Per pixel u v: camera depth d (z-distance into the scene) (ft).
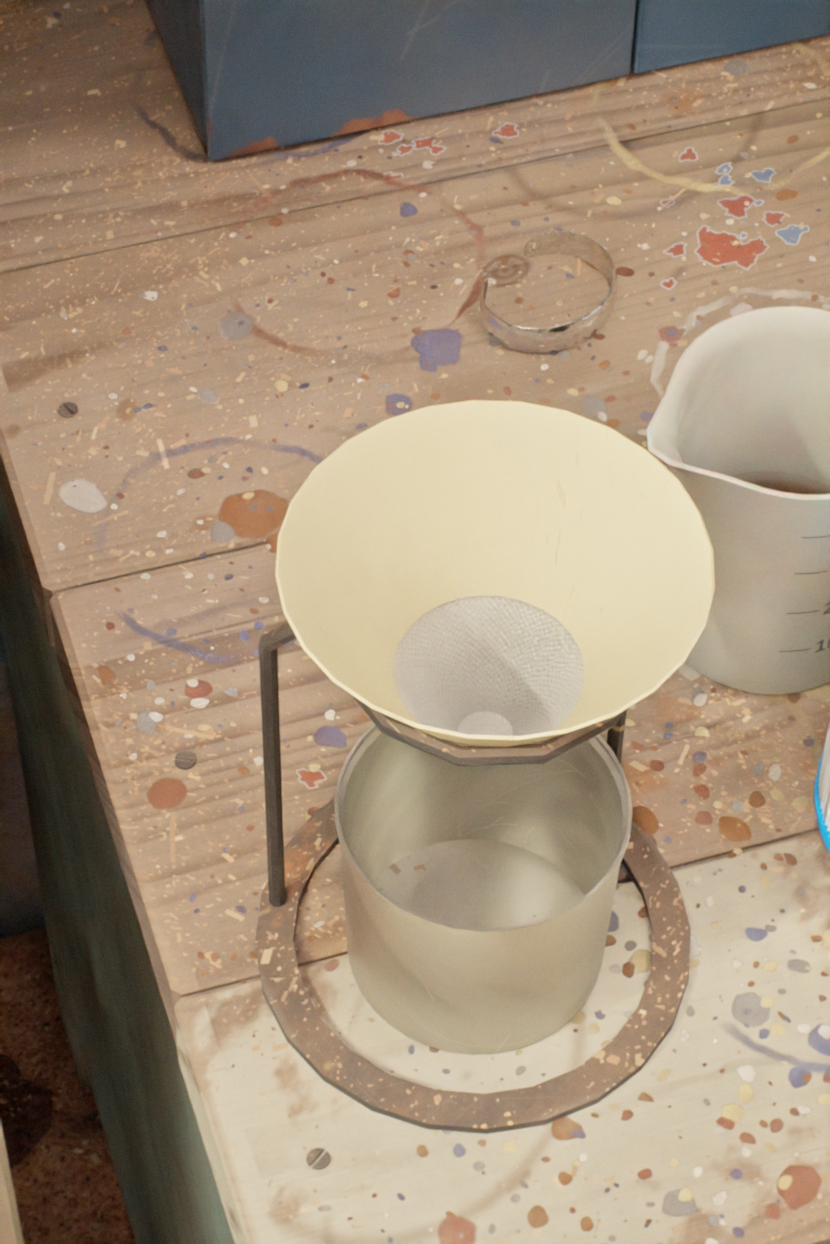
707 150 4.222
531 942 3.136
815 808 3.524
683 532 2.933
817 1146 3.257
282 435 3.881
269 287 4.045
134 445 3.867
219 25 3.993
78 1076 6.481
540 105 4.275
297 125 4.174
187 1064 3.364
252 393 3.926
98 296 4.030
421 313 4.019
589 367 3.962
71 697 3.740
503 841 3.486
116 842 3.608
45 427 3.884
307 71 4.103
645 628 2.942
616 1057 3.307
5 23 4.367
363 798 3.305
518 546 3.053
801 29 4.335
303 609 2.879
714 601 3.522
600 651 3.002
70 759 4.745
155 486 3.825
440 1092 3.277
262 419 3.898
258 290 4.041
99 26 4.366
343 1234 3.185
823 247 4.106
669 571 2.938
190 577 3.732
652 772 3.560
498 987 3.197
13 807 6.347
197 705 3.610
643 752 3.578
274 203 4.145
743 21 4.286
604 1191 3.220
